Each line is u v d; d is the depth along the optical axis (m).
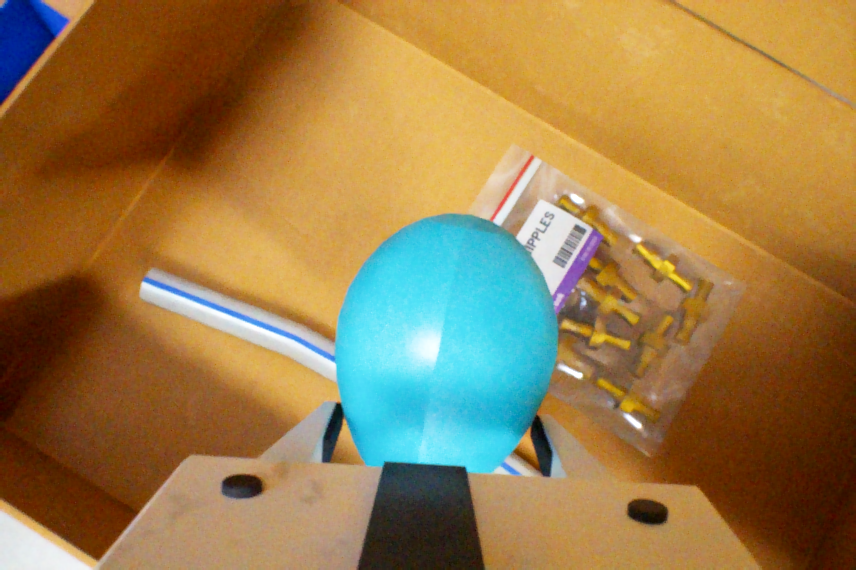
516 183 0.357
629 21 0.283
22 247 0.294
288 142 0.363
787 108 0.278
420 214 0.360
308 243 0.354
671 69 0.293
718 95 0.291
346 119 0.367
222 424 0.335
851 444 0.350
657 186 0.367
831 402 0.353
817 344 0.359
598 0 0.282
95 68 0.275
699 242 0.365
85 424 0.332
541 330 0.223
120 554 0.113
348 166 0.362
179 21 0.307
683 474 0.343
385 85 0.372
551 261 0.343
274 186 0.358
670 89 0.303
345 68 0.372
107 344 0.339
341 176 0.361
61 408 0.332
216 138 0.361
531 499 0.140
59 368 0.336
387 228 0.357
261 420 0.336
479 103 0.373
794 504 0.343
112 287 0.344
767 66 0.266
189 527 0.122
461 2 0.327
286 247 0.353
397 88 0.372
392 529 0.111
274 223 0.355
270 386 0.340
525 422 0.229
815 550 0.337
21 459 0.287
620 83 0.316
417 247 0.222
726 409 0.350
